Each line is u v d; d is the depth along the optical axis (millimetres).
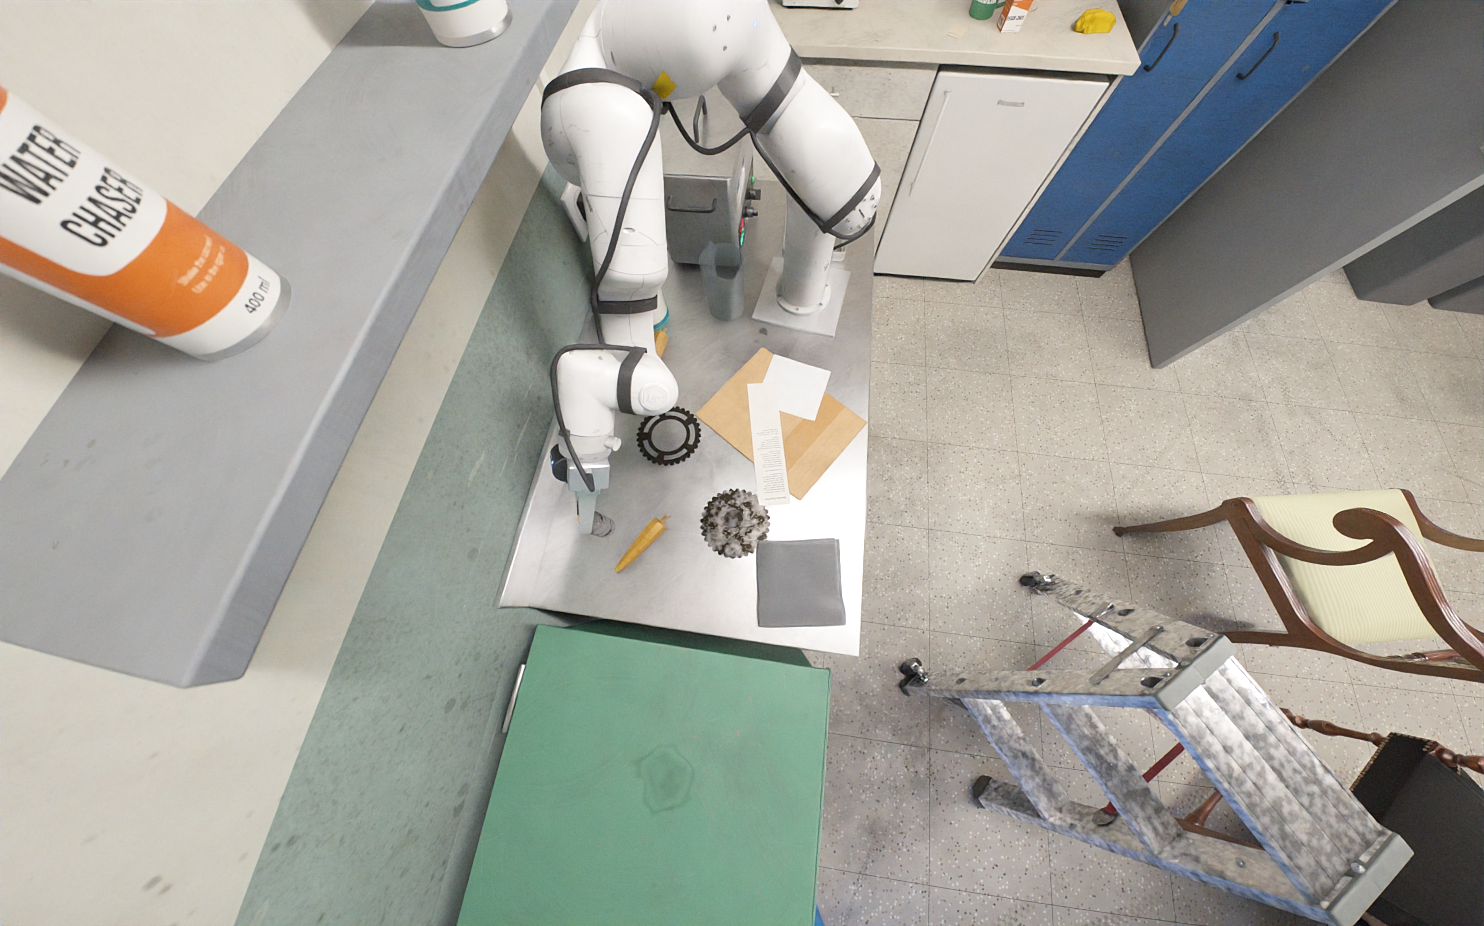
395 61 289
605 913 503
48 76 184
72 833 217
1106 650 1112
